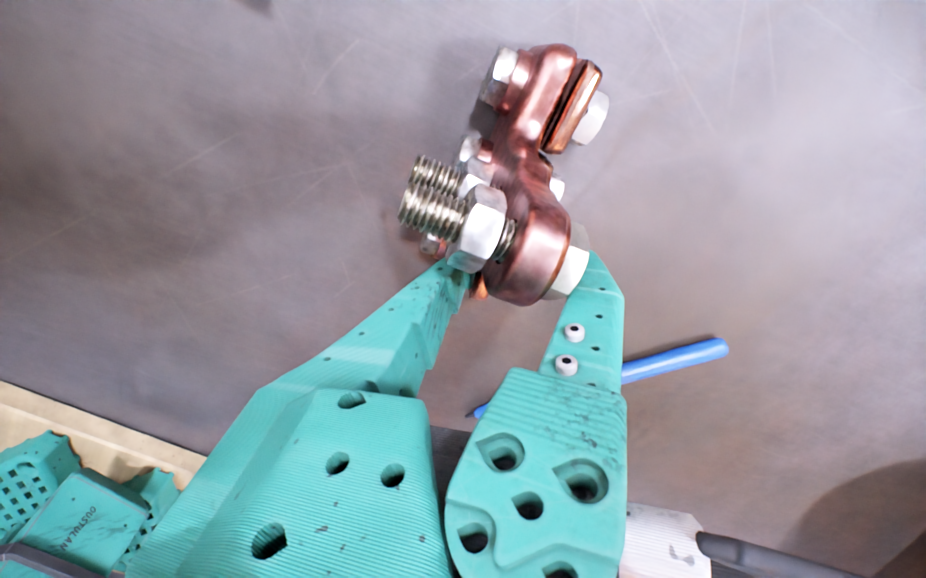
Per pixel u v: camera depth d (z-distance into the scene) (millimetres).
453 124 157
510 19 141
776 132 161
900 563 325
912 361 220
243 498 55
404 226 178
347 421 59
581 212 176
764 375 224
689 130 160
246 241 180
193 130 157
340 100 153
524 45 145
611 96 153
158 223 175
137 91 150
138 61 145
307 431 58
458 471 50
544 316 202
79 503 183
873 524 297
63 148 159
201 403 227
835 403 235
